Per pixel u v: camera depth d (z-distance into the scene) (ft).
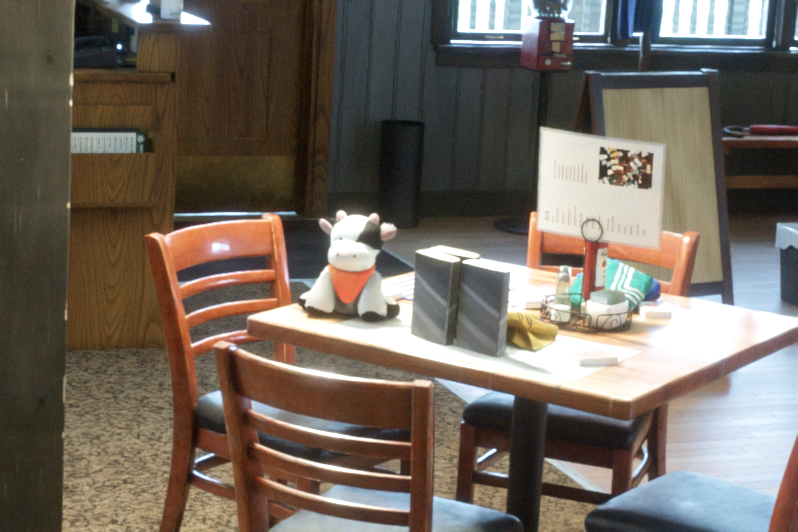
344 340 13.205
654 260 16.120
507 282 12.872
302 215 30.455
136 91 21.617
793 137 31.631
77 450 18.509
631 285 14.478
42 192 14.878
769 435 20.314
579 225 13.941
